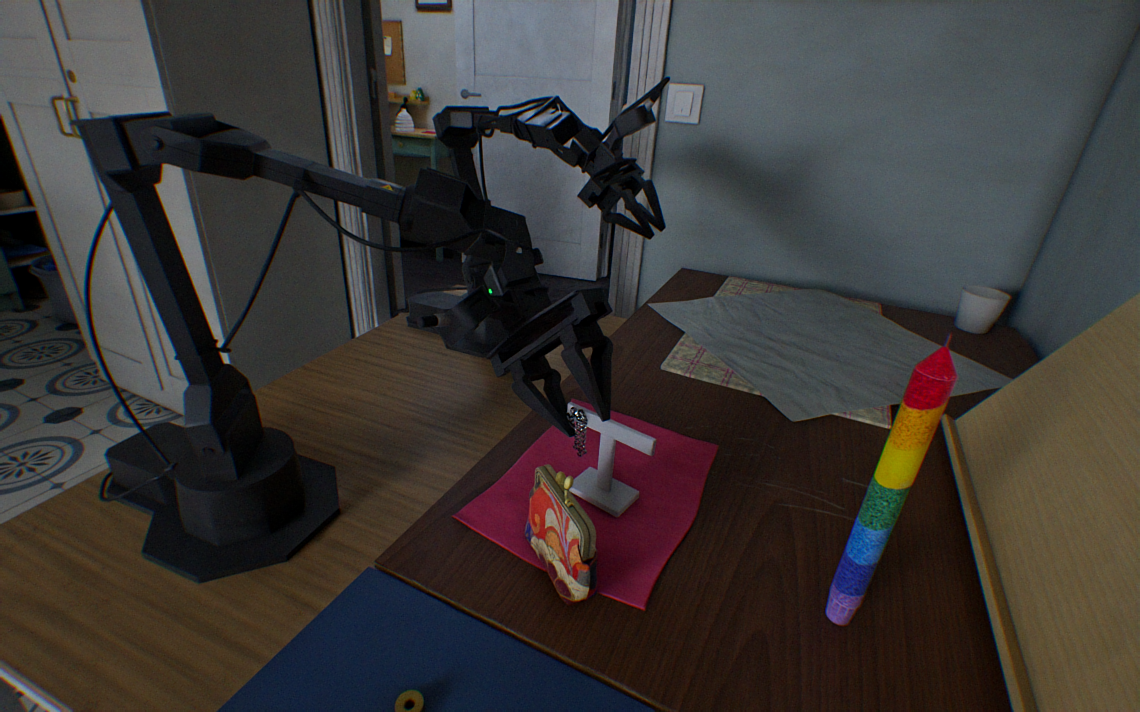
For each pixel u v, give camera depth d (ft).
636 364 2.691
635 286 4.904
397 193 1.710
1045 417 1.834
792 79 3.823
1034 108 3.325
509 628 1.369
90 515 2.159
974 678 1.305
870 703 1.240
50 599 1.818
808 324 3.211
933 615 1.459
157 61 4.317
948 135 3.556
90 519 2.140
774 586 1.521
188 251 5.080
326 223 6.136
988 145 3.486
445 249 13.091
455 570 1.520
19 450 5.745
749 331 3.080
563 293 10.750
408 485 2.402
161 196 4.989
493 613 1.404
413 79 11.877
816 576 1.559
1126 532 1.318
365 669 1.257
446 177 1.699
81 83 4.845
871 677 1.296
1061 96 3.253
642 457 2.014
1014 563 1.531
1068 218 3.248
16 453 5.699
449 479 2.450
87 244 5.926
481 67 10.347
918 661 1.338
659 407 2.341
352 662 1.270
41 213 6.072
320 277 6.240
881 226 3.916
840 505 1.834
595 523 1.703
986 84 3.381
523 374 1.816
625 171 2.844
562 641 1.342
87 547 2.018
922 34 3.427
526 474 1.898
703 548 1.635
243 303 5.463
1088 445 1.599
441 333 1.590
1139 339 1.720
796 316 3.320
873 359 2.826
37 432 6.033
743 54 3.898
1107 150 2.987
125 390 6.890
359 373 3.270
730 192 4.286
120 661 1.642
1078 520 1.453
